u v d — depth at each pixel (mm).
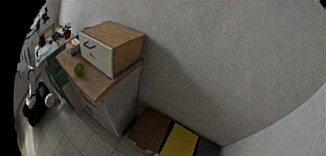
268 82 438
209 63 508
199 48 471
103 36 335
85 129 871
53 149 465
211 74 547
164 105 878
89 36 300
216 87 591
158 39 500
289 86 384
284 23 211
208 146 942
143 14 409
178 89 704
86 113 965
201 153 874
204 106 729
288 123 460
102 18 451
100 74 420
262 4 210
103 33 346
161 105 893
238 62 446
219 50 443
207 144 950
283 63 335
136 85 754
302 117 358
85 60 410
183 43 478
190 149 856
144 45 549
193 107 774
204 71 550
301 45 217
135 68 580
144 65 656
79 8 356
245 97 560
